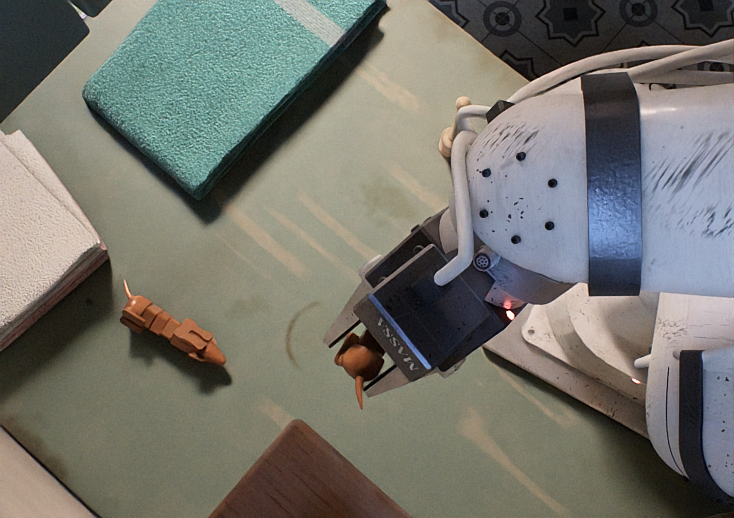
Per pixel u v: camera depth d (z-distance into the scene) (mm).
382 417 726
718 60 398
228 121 751
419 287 360
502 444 723
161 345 737
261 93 756
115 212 759
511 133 338
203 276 748
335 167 768
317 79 784
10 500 608
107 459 718
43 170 733
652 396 476
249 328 740
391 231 757
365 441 722
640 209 304
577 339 664
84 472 716
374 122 776
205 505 712
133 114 754
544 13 1768
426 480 717
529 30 1760
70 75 783
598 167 305
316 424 725
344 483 319
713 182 291
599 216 308
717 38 1760
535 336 725
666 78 361
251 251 753
